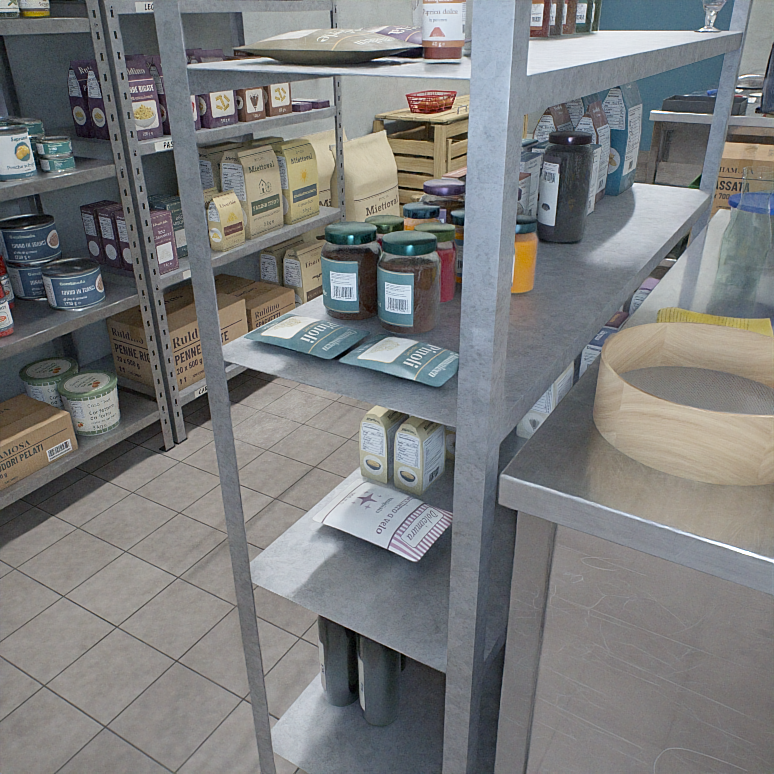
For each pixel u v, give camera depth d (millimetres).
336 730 1309
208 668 1635
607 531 716
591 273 1201
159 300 2257
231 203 2472
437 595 1063
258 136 3199
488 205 643
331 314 1031
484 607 884
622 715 833
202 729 1496
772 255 1406
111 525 2094
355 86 3720
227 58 2392
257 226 2621
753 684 724
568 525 738
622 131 1621
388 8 3806
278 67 743
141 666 1642
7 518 2129
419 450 1236
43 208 2390
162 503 2185
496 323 692
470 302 693
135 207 2115
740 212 1699
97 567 1936
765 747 747
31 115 2299
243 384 2874
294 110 2657
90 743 1470
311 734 1302
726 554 658
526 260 1088
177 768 1420
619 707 830
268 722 1234
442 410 798
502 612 1031
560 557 788
